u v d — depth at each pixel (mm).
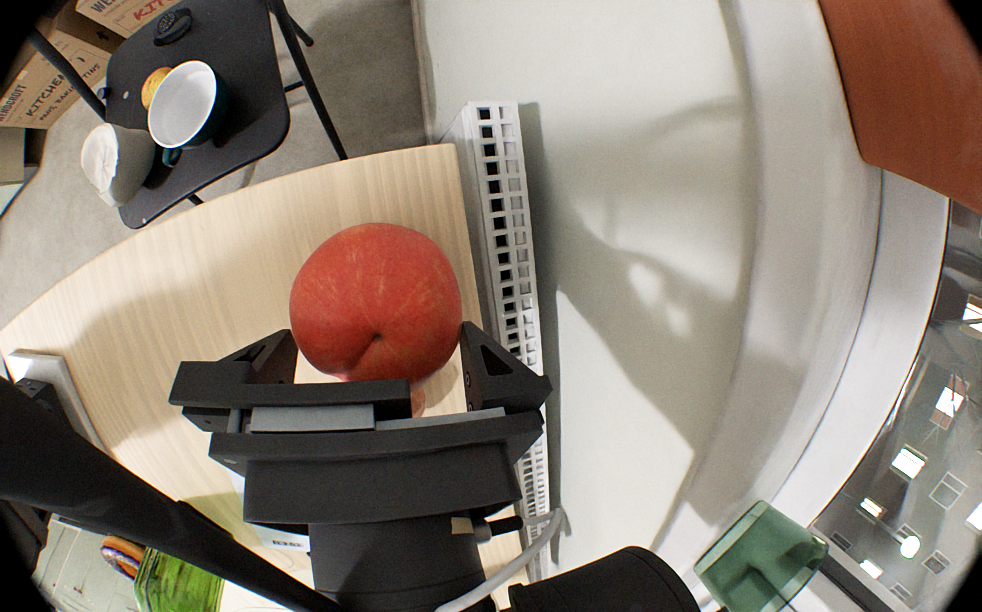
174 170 270
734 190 100
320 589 53
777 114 54
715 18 72
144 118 213
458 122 209
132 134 186
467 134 200
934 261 53
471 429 84
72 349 88
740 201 99
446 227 178
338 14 566
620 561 73
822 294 56
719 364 127
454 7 345
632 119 142
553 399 360
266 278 150
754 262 78
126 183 202
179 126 239
